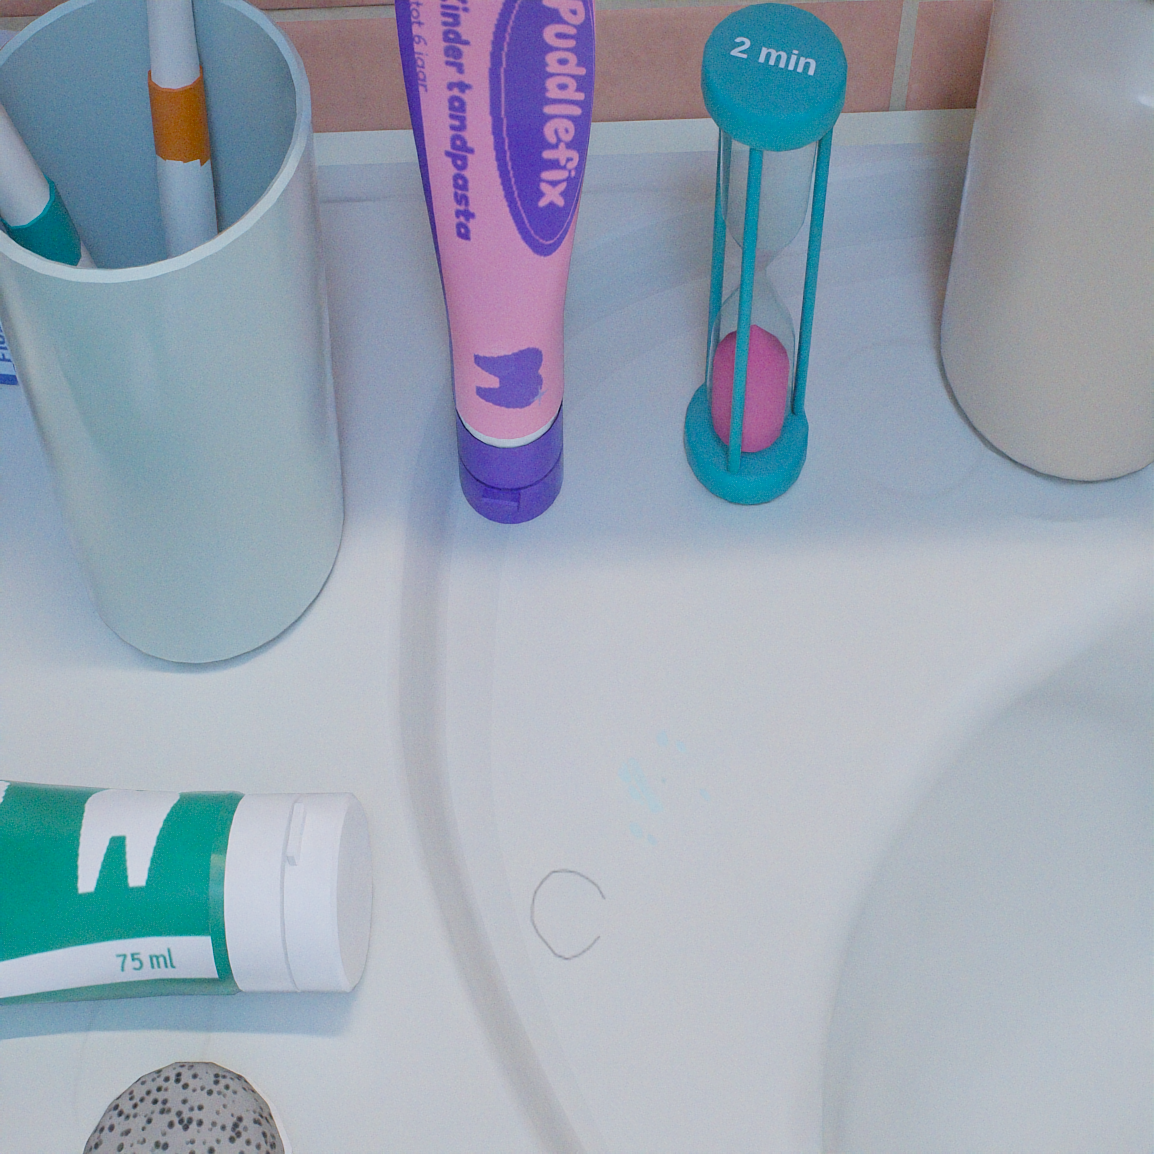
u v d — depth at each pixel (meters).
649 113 0.506
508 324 0.412
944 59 0.499
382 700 0.412
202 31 0.385
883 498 0.459
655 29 0.488
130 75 0.392
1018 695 0.440
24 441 0.453
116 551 0.391
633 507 0.457
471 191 0.399
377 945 0.380
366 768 0.403
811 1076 0.383
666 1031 0.384
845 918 0.403
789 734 0.422
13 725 0.409
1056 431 0.446
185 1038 0.370
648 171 0.503
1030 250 0.421
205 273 0.342
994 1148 0.498
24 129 0.380
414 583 0.435
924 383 0.479
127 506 0.379
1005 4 0.410
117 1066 0.366
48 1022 0.372
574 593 0.443
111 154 0.401
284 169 0.351
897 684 0.430
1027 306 0.430
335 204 0.496
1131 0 0.391
